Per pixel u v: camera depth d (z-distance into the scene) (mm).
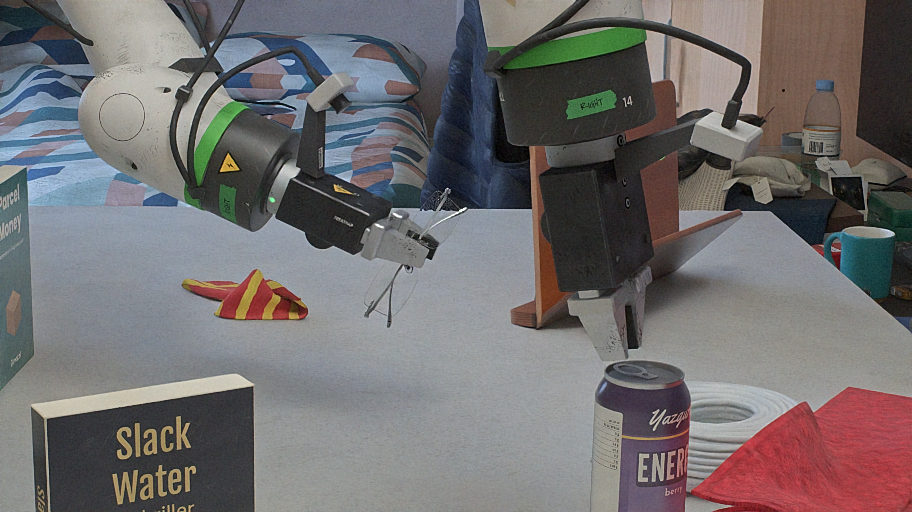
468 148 3043
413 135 4500
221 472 997
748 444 1343
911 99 3085
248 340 1779
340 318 1872
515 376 1678
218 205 1496
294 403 1580
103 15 1629
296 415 1547
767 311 1942
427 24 5585
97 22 1631
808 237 2798
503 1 1052
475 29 2992
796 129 3656
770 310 1947
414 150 4209
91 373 1654
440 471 1415
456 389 1633
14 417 1521
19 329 1650
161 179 1501
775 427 1362
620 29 1053
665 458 1123
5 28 5301
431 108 5652
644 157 1080
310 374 1669
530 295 1989
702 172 2959
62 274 2034
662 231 2066
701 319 1902
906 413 1580
